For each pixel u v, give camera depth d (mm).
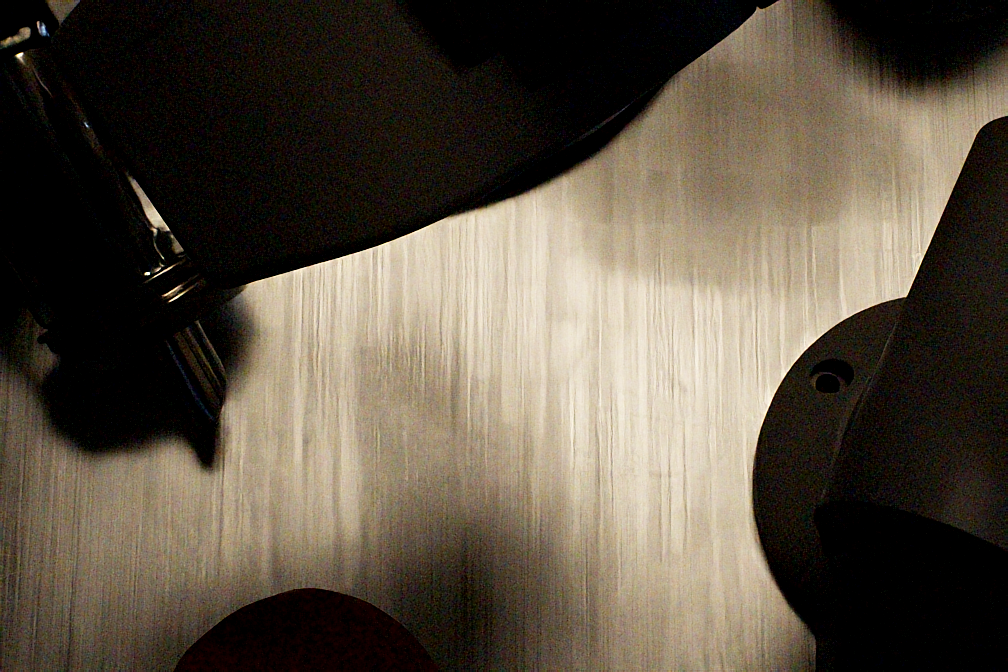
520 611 771
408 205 549
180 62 555
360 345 794
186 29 552
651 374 793
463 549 776
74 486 779
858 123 818
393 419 787
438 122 544
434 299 798
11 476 780
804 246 806
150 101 563
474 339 795
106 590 770
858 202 810
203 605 769
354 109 546
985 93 822
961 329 656
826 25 827
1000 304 654
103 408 786
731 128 816
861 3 823
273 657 689
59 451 782
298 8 543
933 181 813
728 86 821
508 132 542
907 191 812
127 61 561
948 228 683
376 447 784
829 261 804
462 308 798
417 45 541
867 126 818
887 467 652
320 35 543
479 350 794
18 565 772
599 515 780
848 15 829
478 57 546
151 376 790
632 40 539
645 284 801
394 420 787
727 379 793
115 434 784
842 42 826
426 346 794
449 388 790
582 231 806
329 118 548
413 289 799
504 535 777
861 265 804
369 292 799
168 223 575
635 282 801
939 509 641
